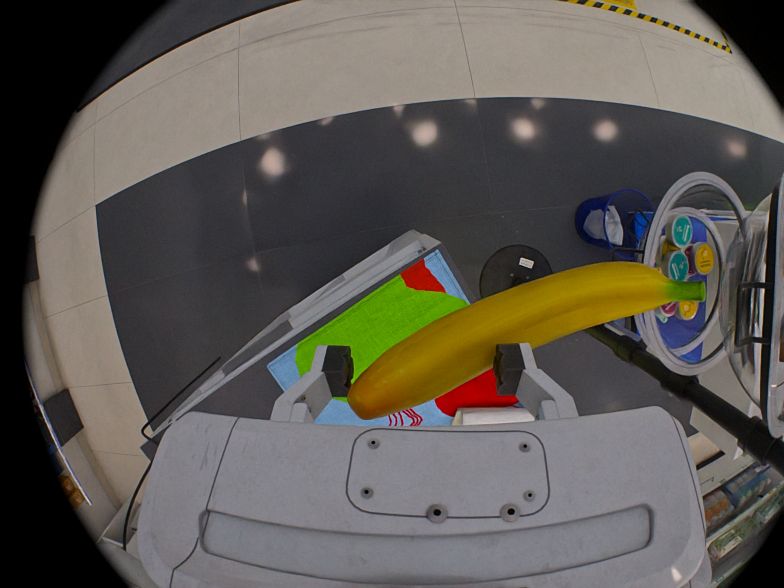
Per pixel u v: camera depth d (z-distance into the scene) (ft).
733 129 4.532
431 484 0.326
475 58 4.130
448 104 4.289
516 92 4.293
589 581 0.235
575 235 4.849
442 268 1.517
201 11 3.392
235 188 4.315
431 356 0.499
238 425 0.366
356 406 0.463
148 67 3.544
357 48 3.971
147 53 3.435
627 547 0.261
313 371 0.471
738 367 2.119
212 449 0.336
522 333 0.571
